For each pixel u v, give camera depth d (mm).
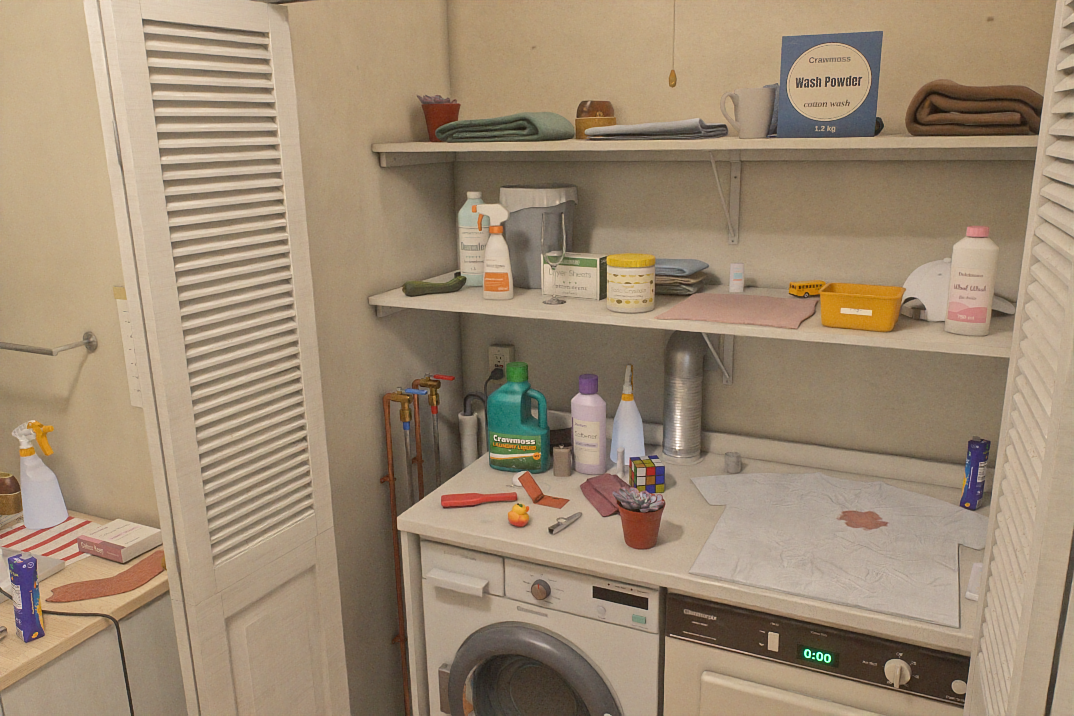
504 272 2083
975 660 1309
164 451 1515
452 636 2068
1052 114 1095
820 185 2077
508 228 2229
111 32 1324
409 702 2561
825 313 1746
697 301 2012
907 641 1584
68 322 1997
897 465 2142
